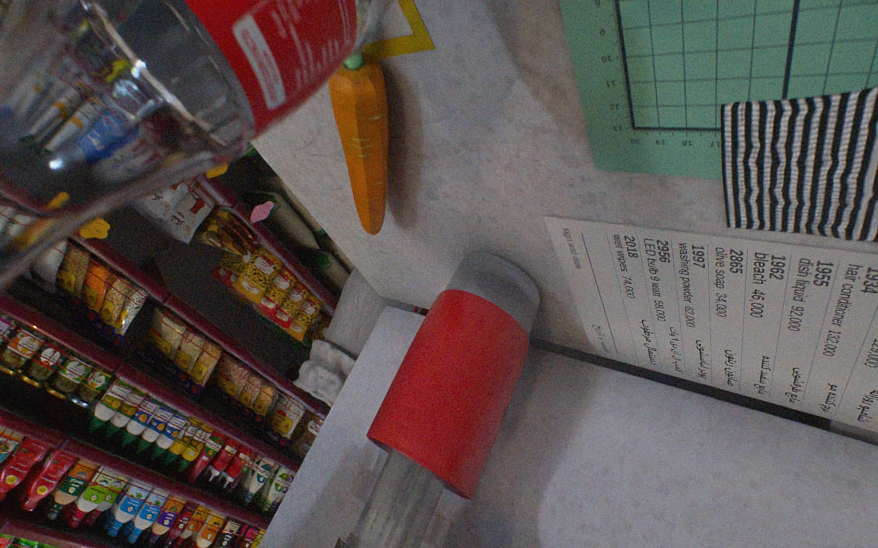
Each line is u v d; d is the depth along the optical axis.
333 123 0.304
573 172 0.233
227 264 2.350
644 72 0.171
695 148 0.185
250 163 2.499
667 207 0.220
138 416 1.923
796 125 0.156
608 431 0.348
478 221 0.310
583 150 0.219
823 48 0.138
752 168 0.176
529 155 0.239
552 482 0.347
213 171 1.972
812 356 0.249
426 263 0.401
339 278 2.674
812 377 0.263
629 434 0.340
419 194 0.320
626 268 0.270
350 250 0.465
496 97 0.220
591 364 0.381
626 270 0.272
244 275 2.275
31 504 1.675
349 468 0.433
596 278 0.293
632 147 0.200
